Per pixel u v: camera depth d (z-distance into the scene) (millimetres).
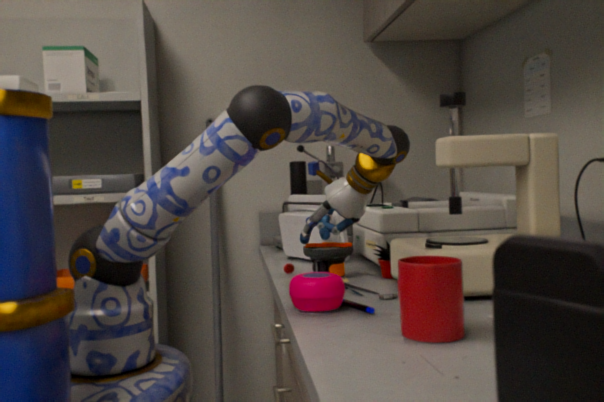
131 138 1795
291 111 879
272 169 1847
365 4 1795
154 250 929
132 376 918
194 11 1809
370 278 1213
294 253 1499
